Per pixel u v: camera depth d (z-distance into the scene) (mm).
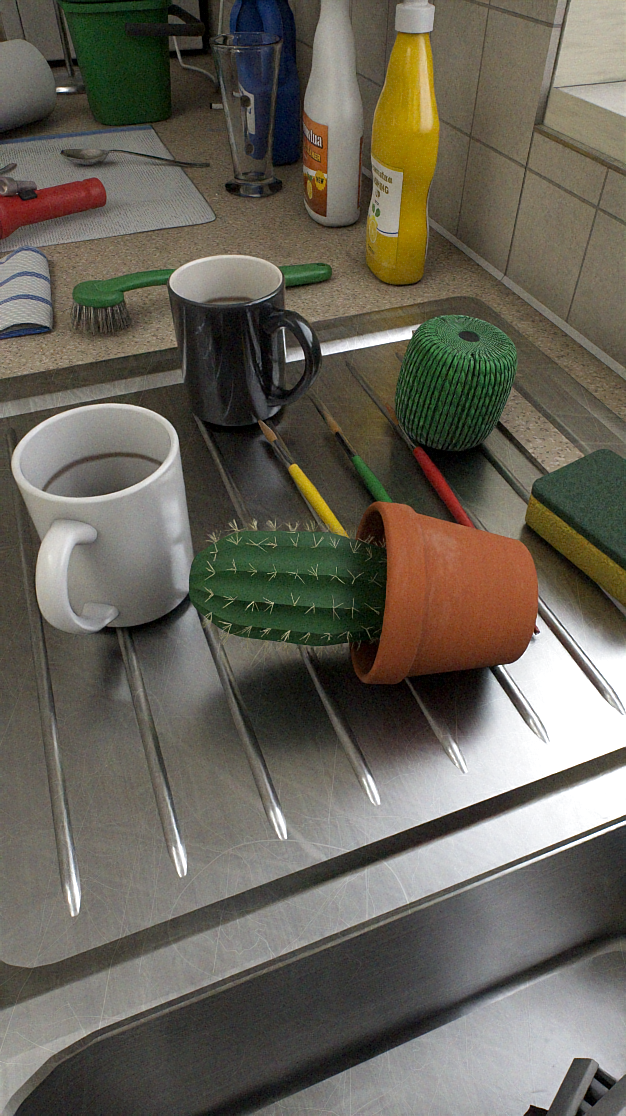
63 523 325
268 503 466
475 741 344
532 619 329
